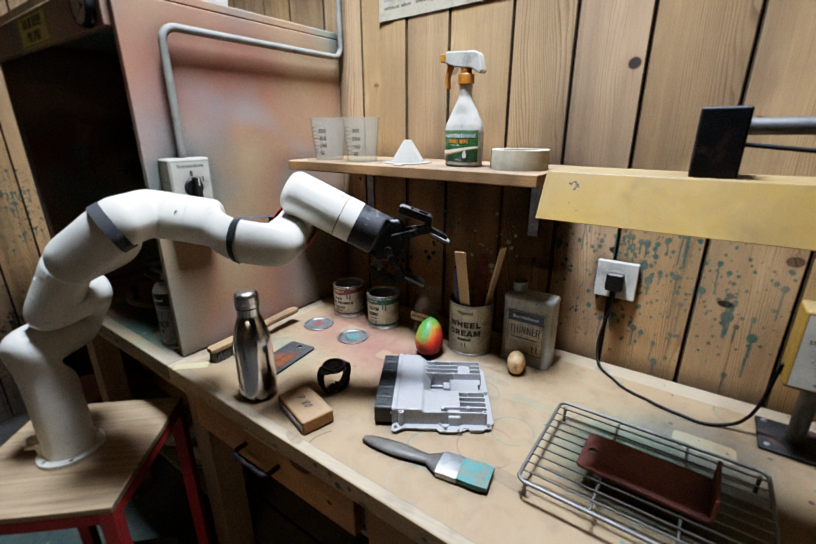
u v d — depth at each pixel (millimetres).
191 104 897
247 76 989
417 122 1114
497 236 1066
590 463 618
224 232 669
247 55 979
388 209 1250
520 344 951
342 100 1242
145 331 1117
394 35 1084
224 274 1037
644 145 830
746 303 802
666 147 810
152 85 829
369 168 942
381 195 1251
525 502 603
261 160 1063
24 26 984
